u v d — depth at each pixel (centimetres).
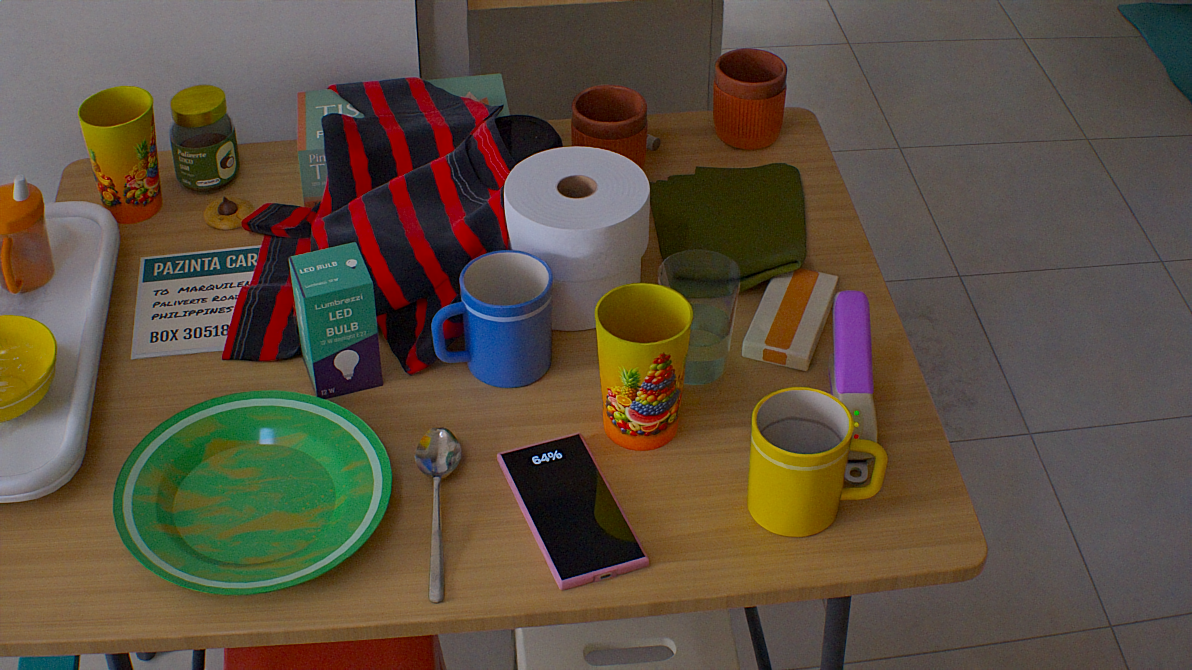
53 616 126.1
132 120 159.6
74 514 135.0
